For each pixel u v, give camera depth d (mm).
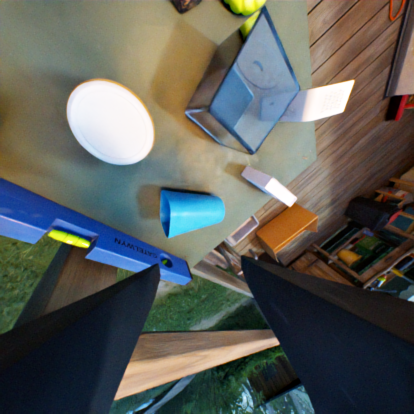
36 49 119
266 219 1689
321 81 1036
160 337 193
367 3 883
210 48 161
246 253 1930
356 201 2306
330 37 902
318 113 162
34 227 141
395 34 1073
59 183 171
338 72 1065
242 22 160
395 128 1751
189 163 221
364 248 2531
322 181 1733
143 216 237
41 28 115
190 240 311
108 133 84
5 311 1550
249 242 1812
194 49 156
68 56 127
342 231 3000
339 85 154
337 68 1032
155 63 150
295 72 211
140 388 197
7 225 132
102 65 137
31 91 129
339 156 1601
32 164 154
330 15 839
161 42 144
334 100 162
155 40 142
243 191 296
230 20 155
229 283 700
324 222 2416
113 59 138
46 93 133
